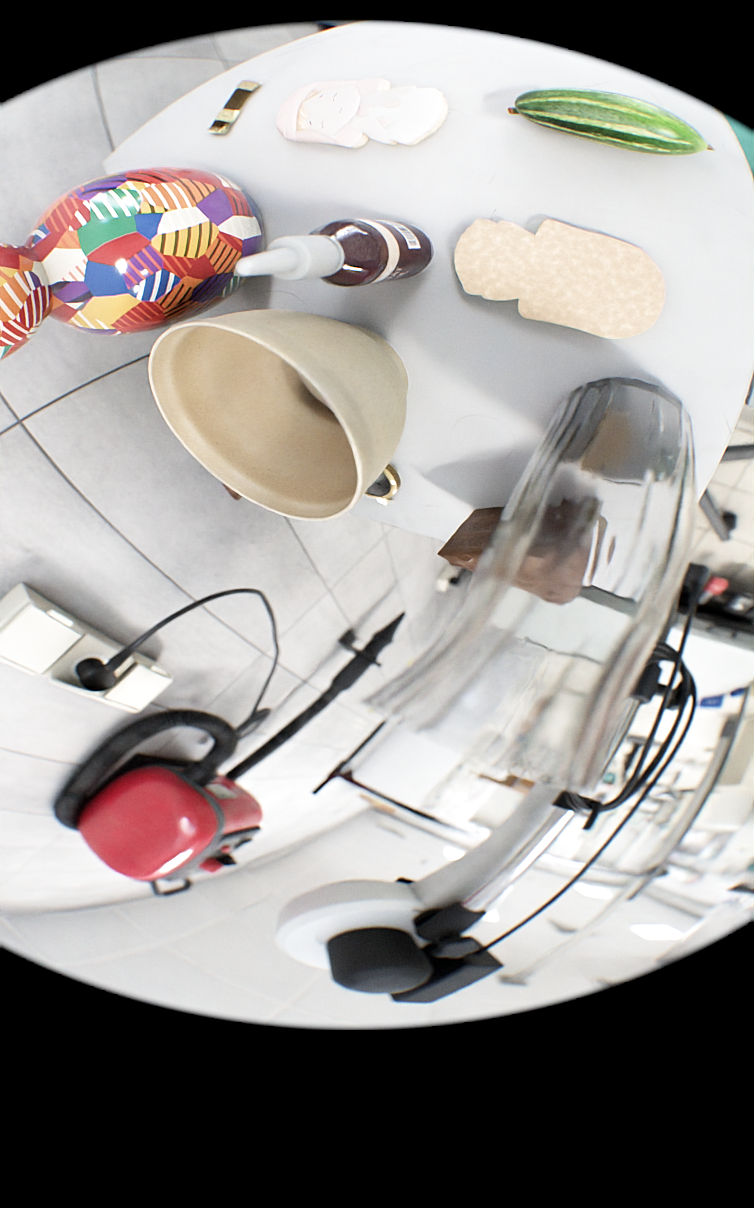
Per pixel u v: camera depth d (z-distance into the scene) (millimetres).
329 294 200
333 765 1411
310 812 1622
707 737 1646
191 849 307
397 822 4282
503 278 133
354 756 971
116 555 372
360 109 59
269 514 545
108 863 252
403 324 196
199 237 126
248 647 620
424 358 210
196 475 421
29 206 115
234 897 900
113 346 276
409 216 128
